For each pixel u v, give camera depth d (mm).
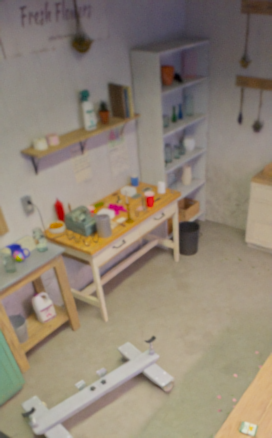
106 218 3247
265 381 2060
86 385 3243
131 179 4024
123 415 3032
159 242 4494
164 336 3658
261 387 2032
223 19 3744
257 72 3874
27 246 3170
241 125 4270
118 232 3412
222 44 3879
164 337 3649
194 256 4625
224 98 4187
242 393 3182
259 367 3378
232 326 3755
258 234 4533
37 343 3593
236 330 3715
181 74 4024
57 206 3359
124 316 3861
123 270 4422
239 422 1880
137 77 3577
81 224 3277
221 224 5170
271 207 4236
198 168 4797
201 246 4783
